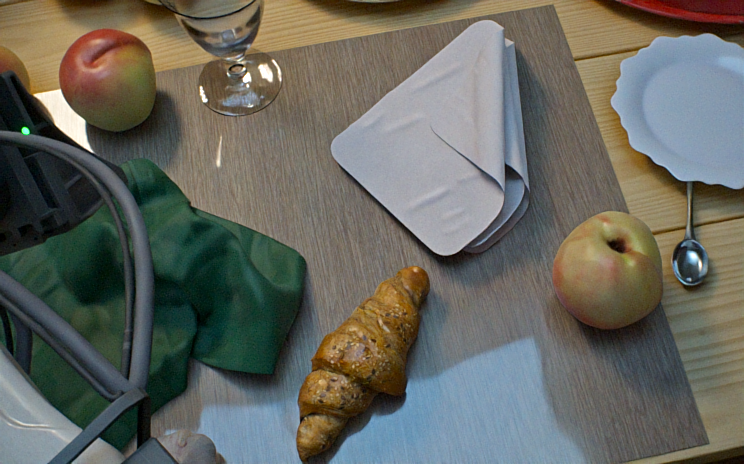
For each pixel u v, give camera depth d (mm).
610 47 881
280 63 882
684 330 748
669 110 833
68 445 324
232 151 838
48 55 896
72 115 862
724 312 754
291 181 822
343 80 870
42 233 589
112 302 770
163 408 730
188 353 735
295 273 762
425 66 845
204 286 740
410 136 817
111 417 327
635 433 710
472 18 900
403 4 911
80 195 626
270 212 808
